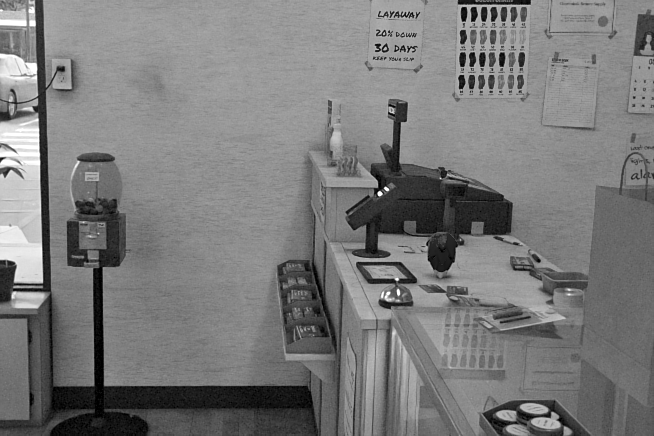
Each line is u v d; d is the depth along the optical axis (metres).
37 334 3.610
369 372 2.079
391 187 2.674
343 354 2.575
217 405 3.907
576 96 3.784
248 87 3.679
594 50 3.761
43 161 3.718
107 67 3.623
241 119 3.700
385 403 2.095
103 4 3.579
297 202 3.779
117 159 3.691
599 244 1.663
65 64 3.566
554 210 3.871
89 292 3.780
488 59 3.731
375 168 3.290
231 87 3.674
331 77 3.698
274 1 3.627
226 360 3.878
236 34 3.638
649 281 1.486
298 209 3.785
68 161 3.677
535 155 3.821
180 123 3.684
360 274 2.470
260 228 3.787
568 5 3.716
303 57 3.675
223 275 3.811
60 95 3.629
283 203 3.775
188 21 3.615
